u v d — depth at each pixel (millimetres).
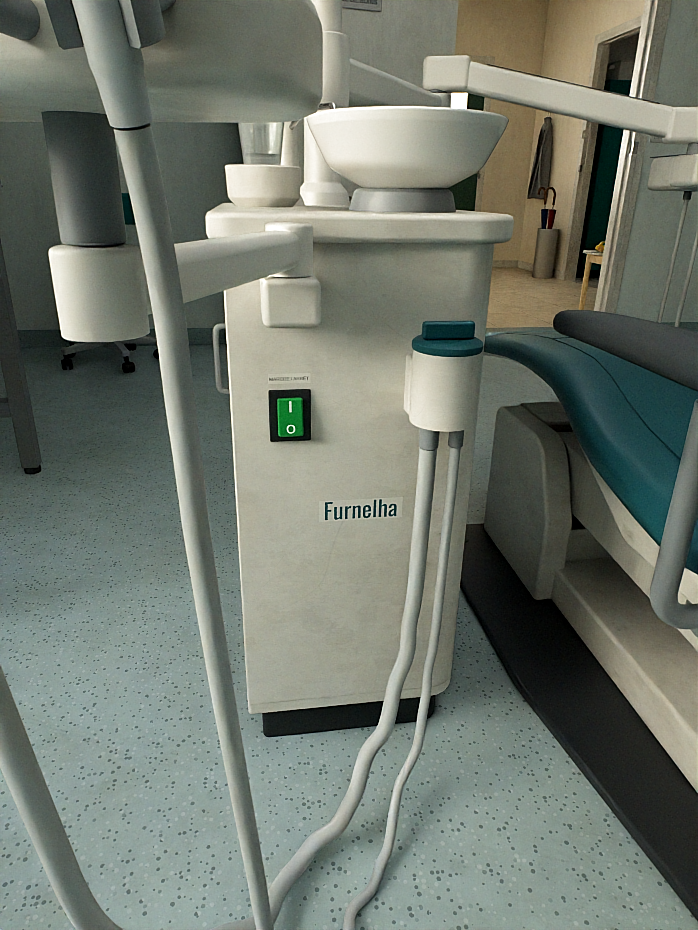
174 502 1720
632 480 812
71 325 343
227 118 326
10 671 1110
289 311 643
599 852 822
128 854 809
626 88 5975
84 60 235
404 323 743
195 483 293
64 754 950
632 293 3759
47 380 2783
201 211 3232
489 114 688
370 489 821
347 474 807
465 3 6415
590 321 771
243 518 809
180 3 229
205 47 235
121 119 217
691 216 3633
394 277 720
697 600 787
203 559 311
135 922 734
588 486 1185
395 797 835
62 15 200
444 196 762
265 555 835
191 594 1331
